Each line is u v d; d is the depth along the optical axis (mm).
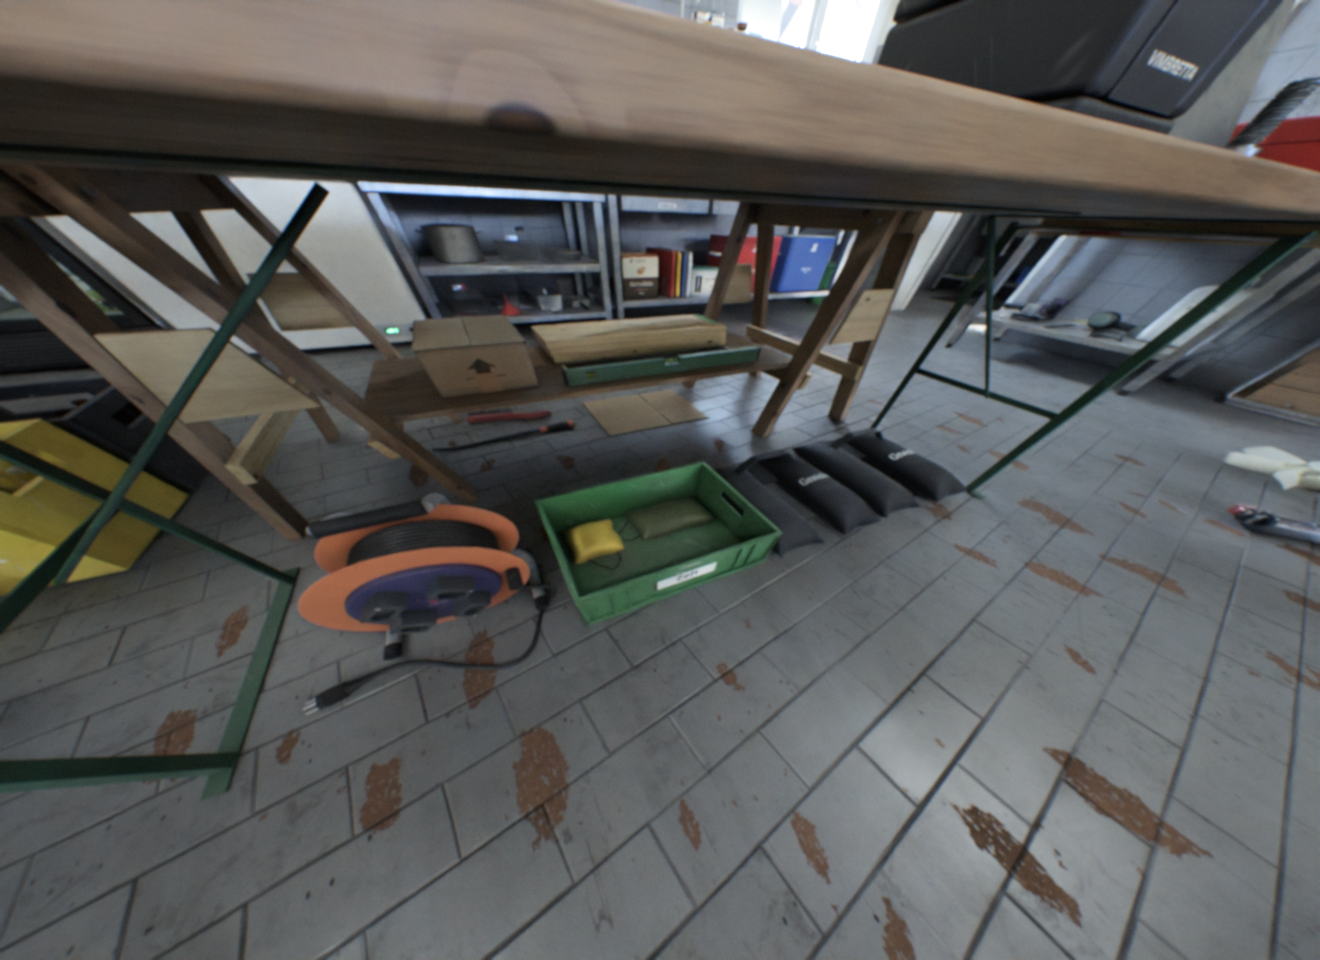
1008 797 475
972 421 1374
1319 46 1266
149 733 503
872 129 122
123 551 715
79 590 680
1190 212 357
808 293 2634
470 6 74
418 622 517
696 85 96
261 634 616
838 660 616
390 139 109
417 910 384
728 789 473
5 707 523
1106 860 430
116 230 380
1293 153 439
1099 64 205
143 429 848
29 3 58
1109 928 389
